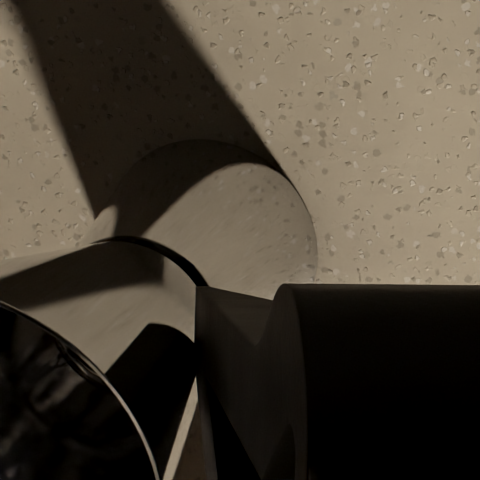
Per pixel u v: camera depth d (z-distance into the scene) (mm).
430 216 173
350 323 58
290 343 60
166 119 172
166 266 136
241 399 82
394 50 163
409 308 60
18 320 139
